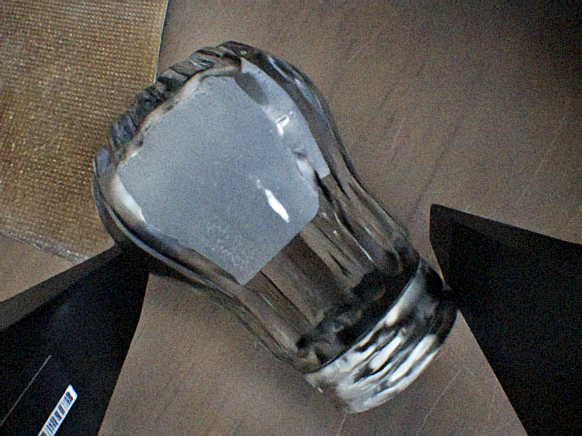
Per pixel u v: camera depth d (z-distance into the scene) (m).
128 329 0.098
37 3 0.152
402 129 0.133
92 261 0.093
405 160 0.131
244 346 0.128
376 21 0.139
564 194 0.125
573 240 0.123
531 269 0.069
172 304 0.133
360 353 0.085
